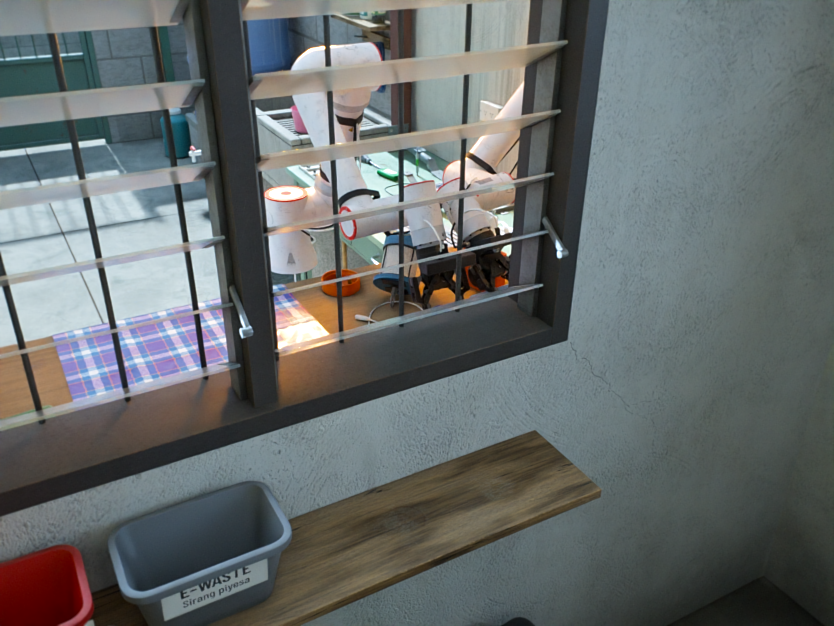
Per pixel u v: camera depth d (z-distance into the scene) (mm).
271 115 3904
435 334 1479
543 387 1565
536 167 1416
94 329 1954
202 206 4989
